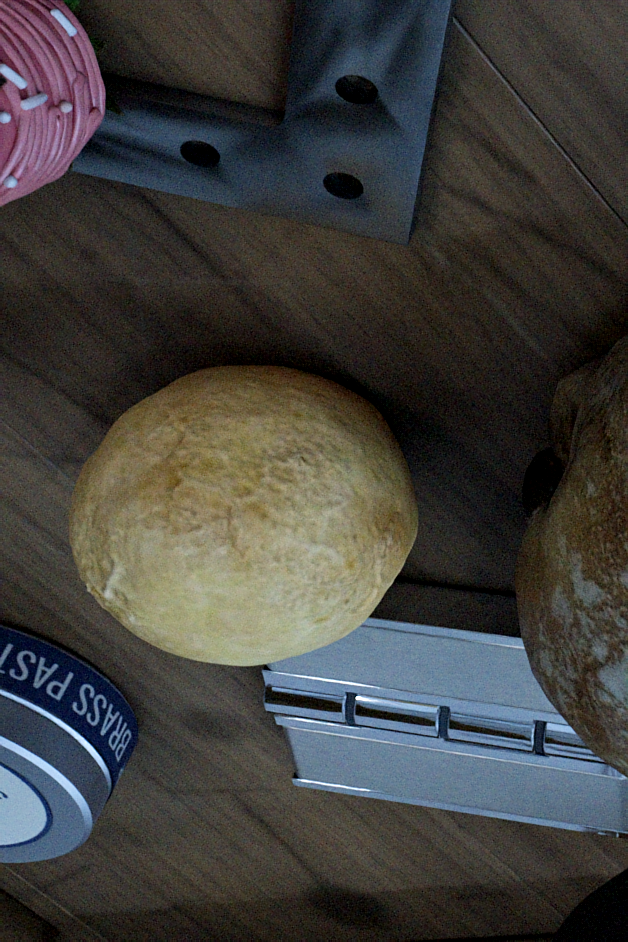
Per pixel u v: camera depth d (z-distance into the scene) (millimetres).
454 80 265
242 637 289
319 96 268
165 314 314
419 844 421
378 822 418
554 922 432
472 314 298
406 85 263
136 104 276
